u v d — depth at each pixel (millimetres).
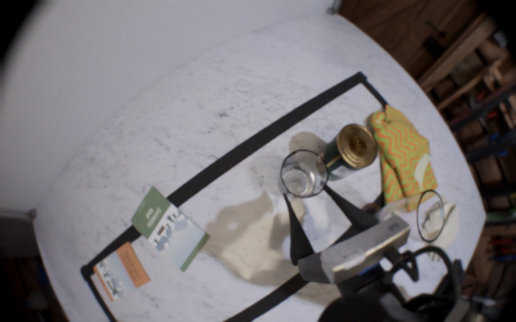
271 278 342
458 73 505
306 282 340
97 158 389
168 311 311
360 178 395
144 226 350
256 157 399
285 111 427
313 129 418
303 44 492
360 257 125
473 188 401
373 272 144
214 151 400
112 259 325
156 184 379
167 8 272
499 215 434
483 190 545
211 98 431
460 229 364
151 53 356
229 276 340
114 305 299
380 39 936
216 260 347
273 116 423
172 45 379
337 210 377
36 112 195
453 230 319
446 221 329
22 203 264
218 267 344
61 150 332
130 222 356
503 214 401
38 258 837
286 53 477
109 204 362
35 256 810
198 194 377
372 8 782
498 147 359
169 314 309
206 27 392
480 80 370
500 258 453
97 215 353
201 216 367
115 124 413
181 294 325
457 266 307
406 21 656
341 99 443
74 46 183
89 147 396
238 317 317
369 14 830
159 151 397
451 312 52
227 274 341
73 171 377
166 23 308
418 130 437
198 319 312
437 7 405
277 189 384
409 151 370
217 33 434
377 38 950
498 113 366
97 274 310
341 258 130
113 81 337
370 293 98
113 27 222
